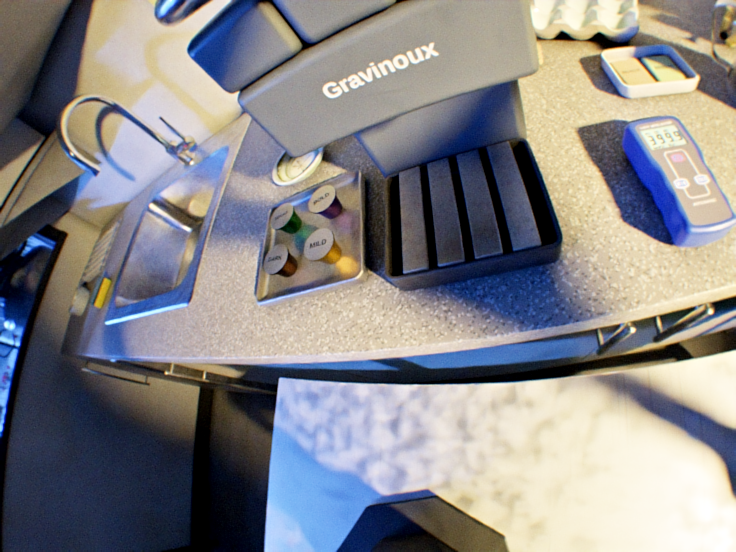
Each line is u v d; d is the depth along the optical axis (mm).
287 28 98
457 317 258
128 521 928
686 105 216
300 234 389
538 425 264
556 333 238
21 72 366
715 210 152
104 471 934
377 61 111
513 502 241
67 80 524
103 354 601
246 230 461
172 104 672
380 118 139
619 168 235
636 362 805
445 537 245
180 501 1206
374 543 269
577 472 226
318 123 141
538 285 236
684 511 157
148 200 841
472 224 244
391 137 270
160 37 500
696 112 208
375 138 271
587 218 235
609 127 254
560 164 267
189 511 1225
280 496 351
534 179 260
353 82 120
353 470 328
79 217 1094
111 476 953
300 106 131
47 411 803
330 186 357
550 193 261
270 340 345
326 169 427
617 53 264
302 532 315
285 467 367
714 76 205
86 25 418
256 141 588
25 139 559
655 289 186
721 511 137
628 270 203
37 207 851
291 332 335
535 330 224
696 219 159
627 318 209
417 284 267
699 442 177
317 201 356
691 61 225
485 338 241
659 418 208
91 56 490
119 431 1069
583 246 229
